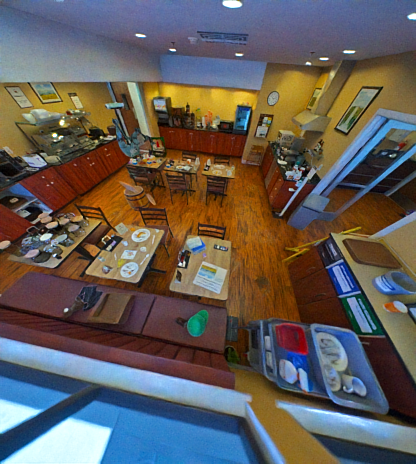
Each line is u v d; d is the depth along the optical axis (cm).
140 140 574.3
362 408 76.6
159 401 69.2
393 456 62.2
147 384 74.3
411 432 68.4
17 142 250.9
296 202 309.9
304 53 208.5
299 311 186.3
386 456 62.1
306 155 326.1
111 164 390.1
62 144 290.3
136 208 299.1
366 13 87.8
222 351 125.5
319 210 247.5
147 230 179.7
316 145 277.9
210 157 542.8
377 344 99.0
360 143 199.9
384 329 94.7
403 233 132.6
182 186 304.2
